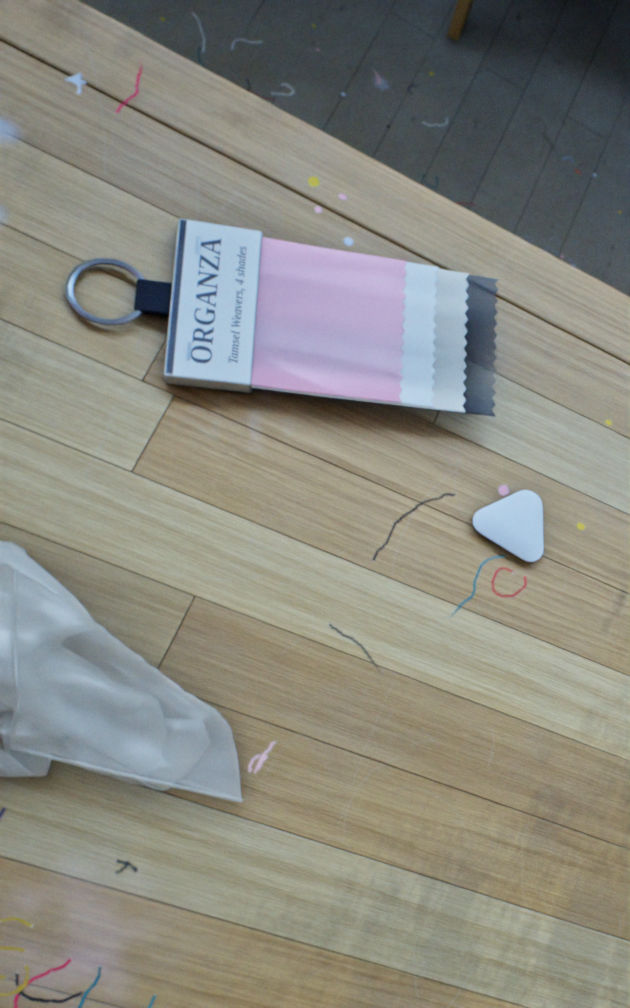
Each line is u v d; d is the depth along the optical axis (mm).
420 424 532
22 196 477
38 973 417
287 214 527
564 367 574
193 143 515
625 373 589
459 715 509
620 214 1721
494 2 1707
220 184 516
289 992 453
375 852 479
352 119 1559
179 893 443
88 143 494
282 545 491
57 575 450
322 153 542
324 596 494
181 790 452
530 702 525
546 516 550
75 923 426
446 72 1642
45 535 451
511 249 576
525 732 521
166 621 464
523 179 1659
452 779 501
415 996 473
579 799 525
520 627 531
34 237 475
